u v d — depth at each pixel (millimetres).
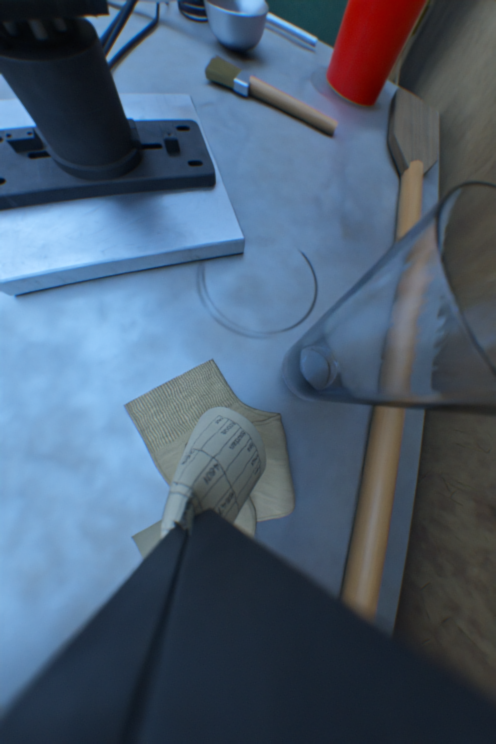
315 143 219
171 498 51
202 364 146
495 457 129
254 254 174
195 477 55
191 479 54
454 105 282
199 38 216
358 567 129
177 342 147
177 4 223
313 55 258
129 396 134
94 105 98
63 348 130
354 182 220
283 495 132
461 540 131
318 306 178
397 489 163
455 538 135
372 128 250
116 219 136
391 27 185
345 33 204
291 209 192
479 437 142
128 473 126
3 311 126
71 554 112
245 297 165
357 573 128
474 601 113
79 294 138
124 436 129
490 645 99
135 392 135
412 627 138
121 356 137
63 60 78
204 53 212
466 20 305
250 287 168
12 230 120
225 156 188
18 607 101
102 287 143
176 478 57
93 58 86
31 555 107
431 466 169
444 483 154
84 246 128
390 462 140
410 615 142
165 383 138
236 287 165
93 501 119
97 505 119
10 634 98
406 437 174
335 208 205
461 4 336
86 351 133
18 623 100
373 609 119
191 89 196
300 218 193
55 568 109
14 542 107
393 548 154
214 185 158
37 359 126
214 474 59
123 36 193
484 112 220
